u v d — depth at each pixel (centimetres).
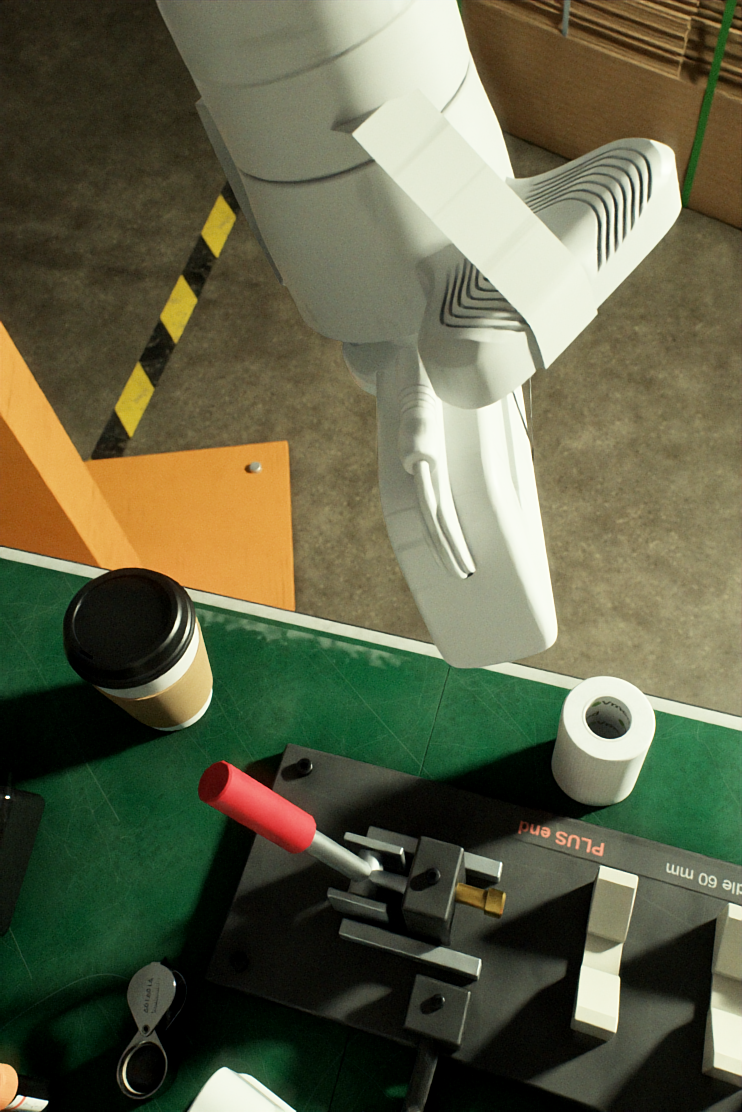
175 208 199.0
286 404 174.7
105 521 141.0
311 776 58.6
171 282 190.0
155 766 60.9
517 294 27.1
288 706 62.0
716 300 178.2
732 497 159.4
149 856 58.4
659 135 180.8
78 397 178.6
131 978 55.5
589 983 50.9
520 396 39.5
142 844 58.8
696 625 149.6
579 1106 50.8
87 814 59.9
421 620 153.2
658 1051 51.0
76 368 181.7
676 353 173.5
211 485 166.3
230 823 58.9
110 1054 53.9
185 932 56.3
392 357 34.8
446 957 52.4
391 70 26.5
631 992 52.3
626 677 146.5
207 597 66.3
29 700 63.6
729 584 152.4
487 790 58.7
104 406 177.2
